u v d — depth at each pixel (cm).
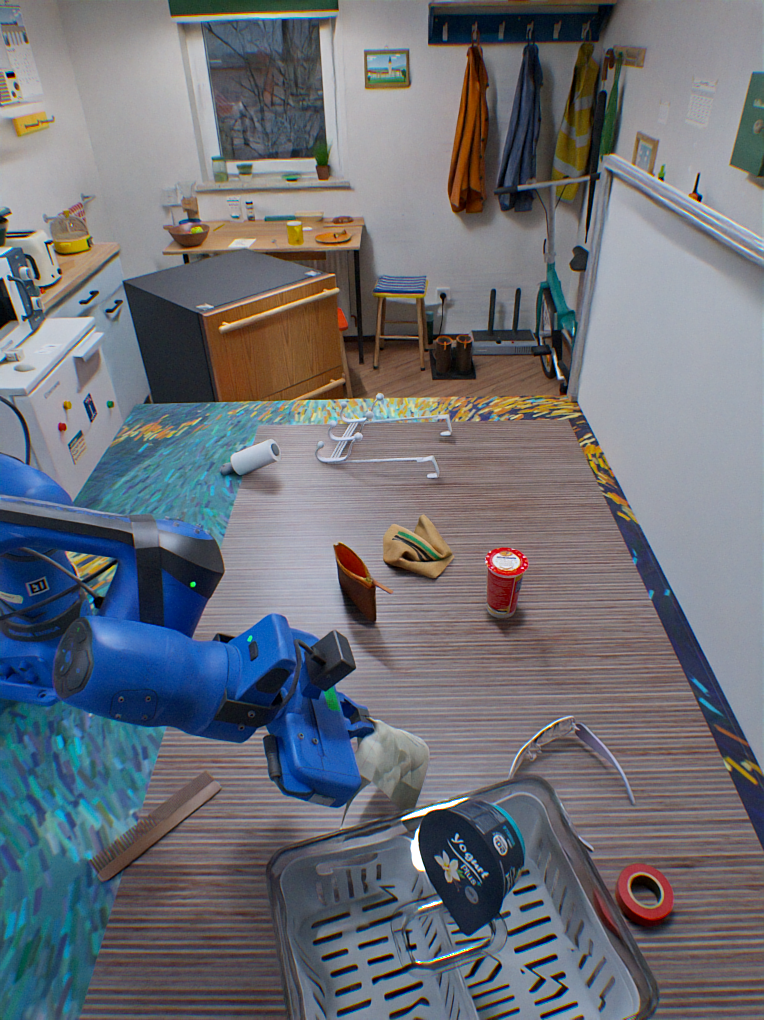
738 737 92.9
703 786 87.0
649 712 96.7
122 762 92.0
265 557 126.8
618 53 289.9
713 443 101.1
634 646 106.9
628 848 80.7
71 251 288.9
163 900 77.0
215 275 261.4
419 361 394.6
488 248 386.5
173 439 164.0
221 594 118.8
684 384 110.7
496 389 362.7
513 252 387.8
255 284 250.9
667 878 77.7
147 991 69.4
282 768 59.1
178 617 63.6
